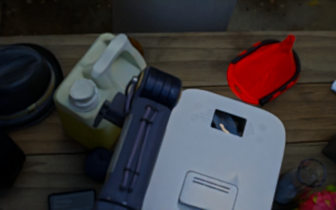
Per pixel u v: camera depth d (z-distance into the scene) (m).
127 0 1.679
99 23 2.516
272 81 1.310
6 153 1.031
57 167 1.206
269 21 2.627
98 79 1.026
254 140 1.041
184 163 1.006
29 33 2.454
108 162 1.138
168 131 1.030
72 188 1.190
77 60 1.323
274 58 1.287
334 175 1.271
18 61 1.192
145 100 0.795
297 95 1.350
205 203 0.978
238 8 2.638
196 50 1.371
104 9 2.551
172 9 1.606
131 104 0.819
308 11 2.679
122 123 0.923
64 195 1.181
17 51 1.187
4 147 1.025
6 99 1.168
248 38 1.404
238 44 1.393
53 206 1.168
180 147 1.018
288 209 1.226
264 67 1.302
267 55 1.296
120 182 0.740
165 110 0.801
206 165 1.008
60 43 1.337
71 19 2.509
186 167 1.003
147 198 0.972
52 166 1.206
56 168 1.205
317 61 1.398
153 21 1.680
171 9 1.606
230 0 1.690
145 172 0.759
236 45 1.391
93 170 1.136
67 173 1.203
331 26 2.657
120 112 0.904
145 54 1.350
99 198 0.750
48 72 1.239
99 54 1.094
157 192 0.978
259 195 0.996
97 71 1.018
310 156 1.285
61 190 1.185
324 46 1.420
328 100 1.354
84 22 2.510
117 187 0.738
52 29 2.476
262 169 1.018
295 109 1.333
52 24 2.487
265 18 2.629
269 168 1.021
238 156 1.023
